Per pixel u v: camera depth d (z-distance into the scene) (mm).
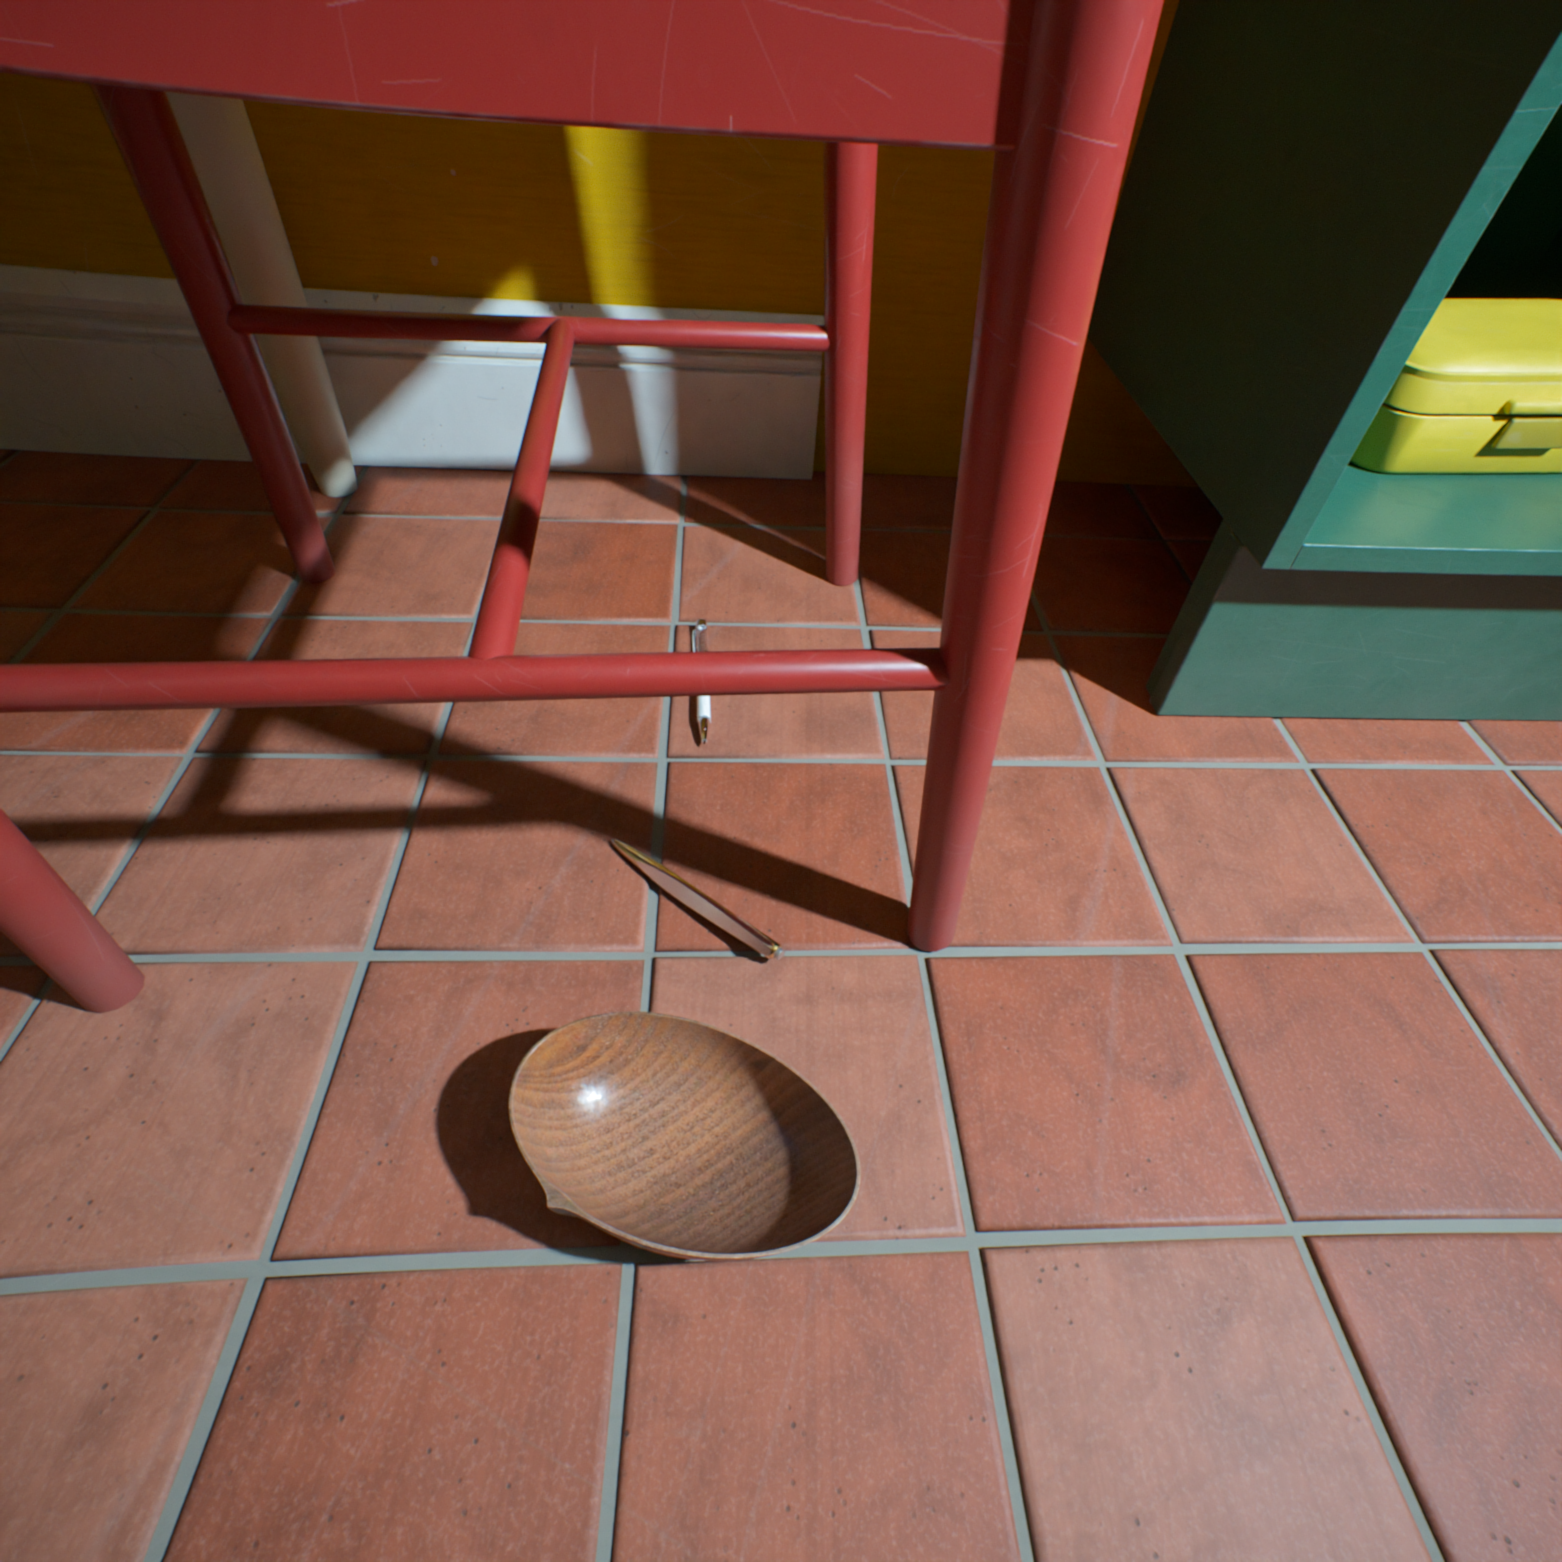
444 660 332
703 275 753
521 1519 320
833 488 687
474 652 338
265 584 704
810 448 856
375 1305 363
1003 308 248
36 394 783
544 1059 400
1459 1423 361
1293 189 505
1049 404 266
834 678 348
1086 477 912
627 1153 405
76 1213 380
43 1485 321
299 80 199
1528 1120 453
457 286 750
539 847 535
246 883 502
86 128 665
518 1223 387
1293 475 500
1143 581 790
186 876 503
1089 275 241
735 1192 396
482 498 818
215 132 599
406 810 549
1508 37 375
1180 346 626
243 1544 312
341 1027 449
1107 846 566
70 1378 342
